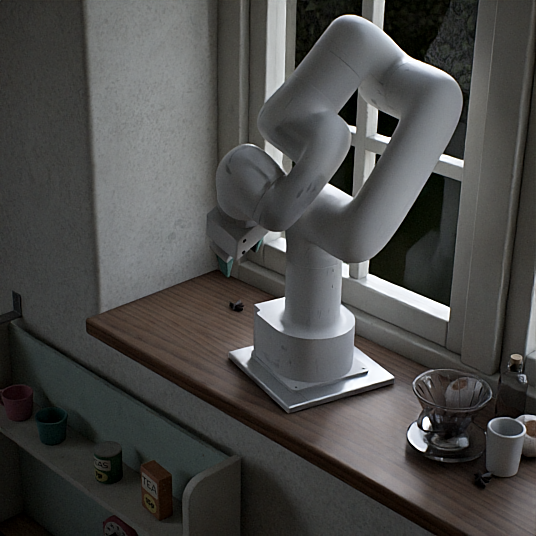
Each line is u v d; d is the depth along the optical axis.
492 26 1.492
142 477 1.746
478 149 1.565
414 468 1.483
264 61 1.816
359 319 1.803
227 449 1.705
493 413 1.606
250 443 1.660
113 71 1.728
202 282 1.969
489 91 1.503
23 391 2.003
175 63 1.809
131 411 1.814
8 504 2.166
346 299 1.839
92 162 1.757
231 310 1.876
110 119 1.753
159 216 1.889
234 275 1.996
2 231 2.003
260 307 1.697
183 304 1.893
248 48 1.833
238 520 1.693
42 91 1.786
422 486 1.447
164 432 1.763
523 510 1.406
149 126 1.812
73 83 1.719
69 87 1.730
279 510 1.656
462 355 1.669
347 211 1.485
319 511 1.590
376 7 1.643
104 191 1.790
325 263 1.589
